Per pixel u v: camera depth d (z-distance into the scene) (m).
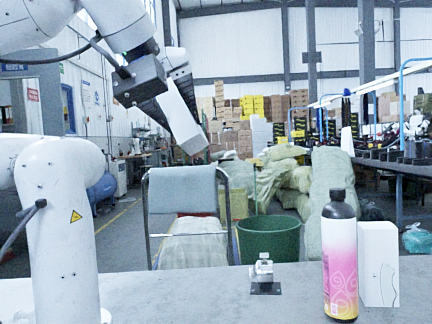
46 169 0.469
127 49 0.474
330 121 8.461
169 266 2.133
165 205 1.895
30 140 0.588
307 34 16.048
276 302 0.602
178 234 1.954
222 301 0.617
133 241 3.580
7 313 0.617
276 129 9.498
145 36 0.473
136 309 0.605
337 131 11.300
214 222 2.540
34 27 0.399
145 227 1.941
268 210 4.699
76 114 5.672
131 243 3.512
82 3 0.446
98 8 0.439
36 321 0.509
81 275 0.507
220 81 16.692
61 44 5.284
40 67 3.281
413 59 3.161
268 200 4.381
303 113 17.436
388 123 7.113
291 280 0.689
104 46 7.339
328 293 0.530
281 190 4.953
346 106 5.737
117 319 0.574
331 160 3.616
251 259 1.997
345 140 4.275
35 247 0.488
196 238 2.188
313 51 15.953
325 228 0.525
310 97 16.144
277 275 0.718
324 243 0.530
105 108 6.985
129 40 0.466
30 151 0.471
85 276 0.513
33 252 0.492
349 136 4.162
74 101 5.650
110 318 0.559
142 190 1.915
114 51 0.485
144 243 3.487
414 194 4.868
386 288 0.563
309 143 6.137
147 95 0.445
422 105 9.909
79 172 0.497
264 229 2.319
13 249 3.417
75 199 0.496
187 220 2.573
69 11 0.434
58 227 0.486
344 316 0.519
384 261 0.559
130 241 3.586
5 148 0.508
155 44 0.503
